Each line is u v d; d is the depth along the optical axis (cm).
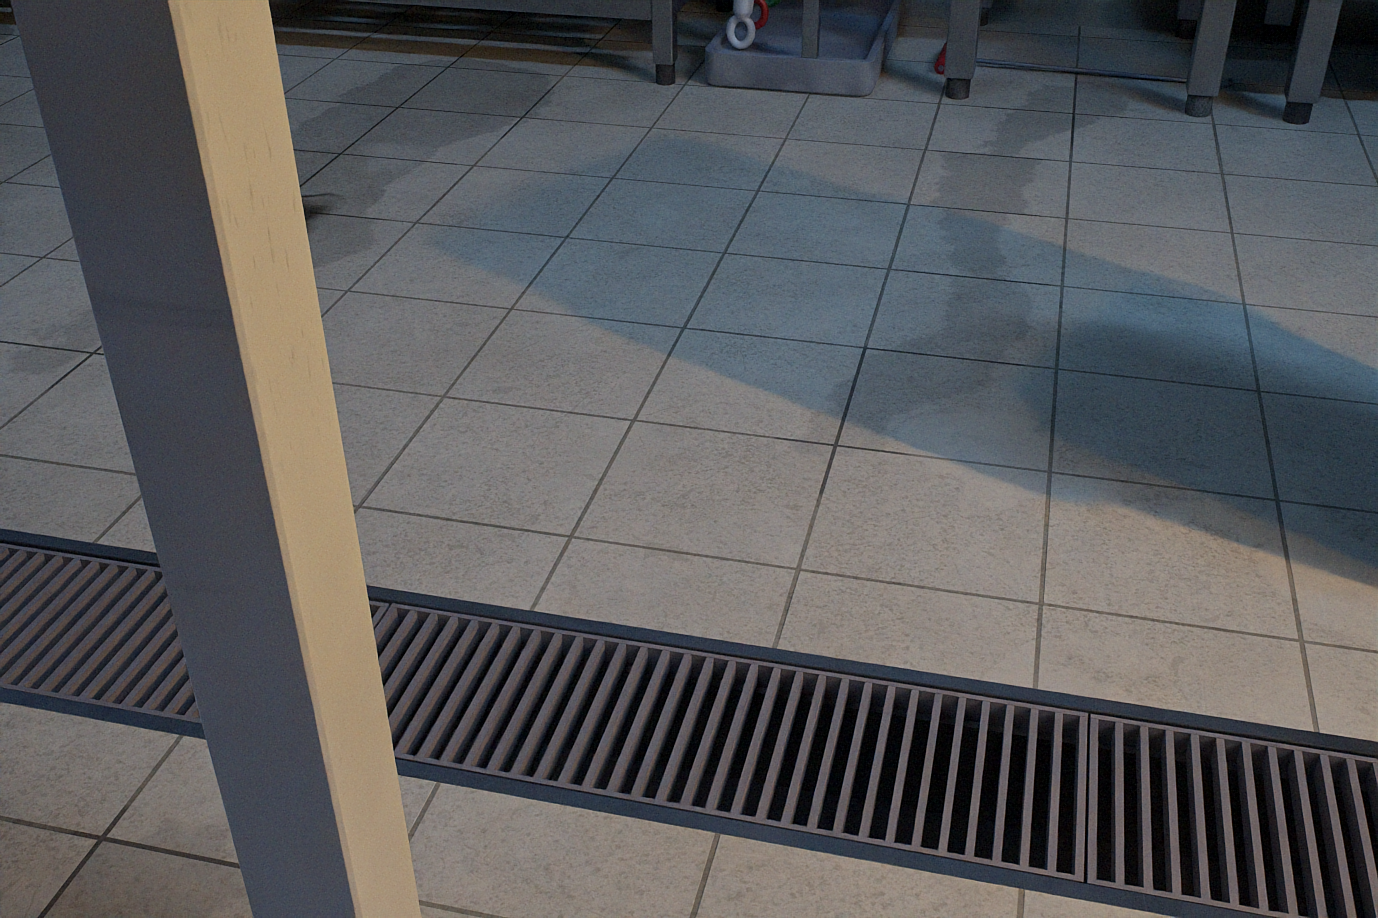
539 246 156.9
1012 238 158.0
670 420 126.0
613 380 132.0
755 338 138.7
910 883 82.6
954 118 190.4
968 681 97.0
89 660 99.7
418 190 170.5
